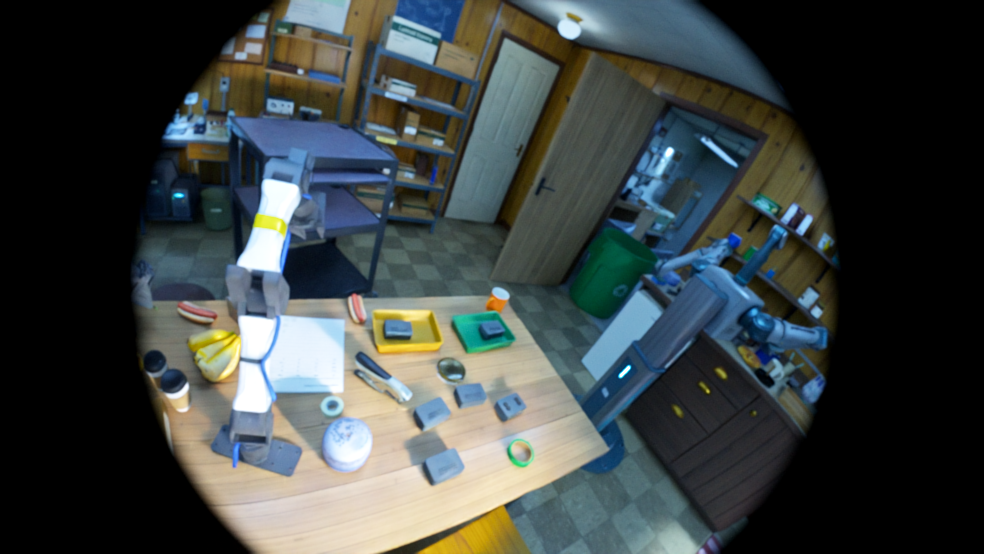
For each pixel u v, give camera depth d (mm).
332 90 2453
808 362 1576
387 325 1037
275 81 2212
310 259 2023
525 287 3163
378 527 613
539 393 1099
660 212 4966
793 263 1684
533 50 2916
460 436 863
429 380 975
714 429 1636
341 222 1639
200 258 1887
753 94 1775
